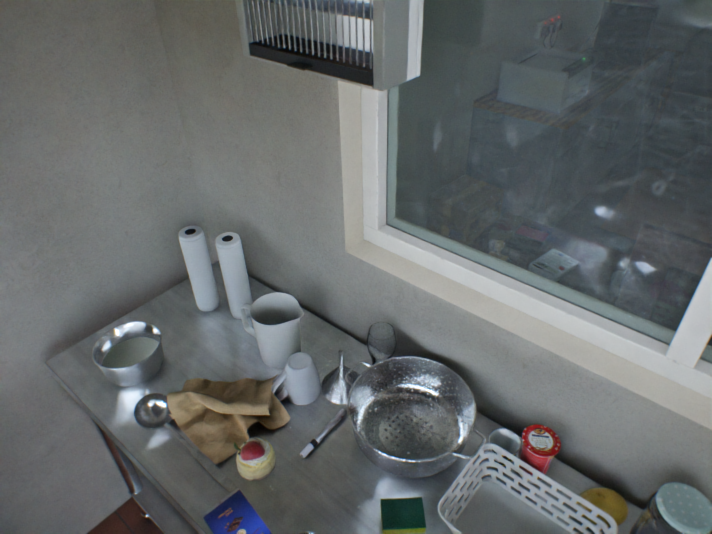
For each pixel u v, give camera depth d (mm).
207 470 1073
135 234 1494
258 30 984
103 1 1199
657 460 945
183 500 1035
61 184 1283
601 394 957
